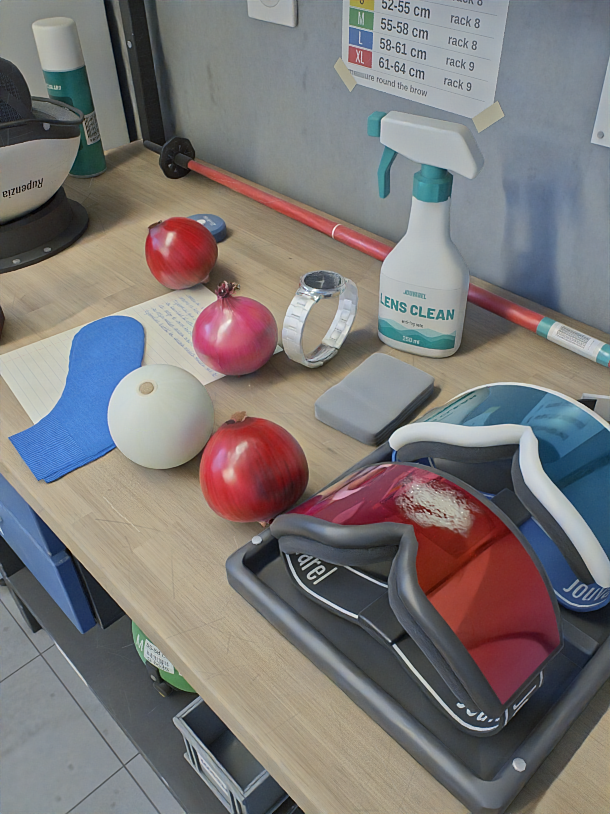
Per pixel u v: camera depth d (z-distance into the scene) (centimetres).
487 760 39.8
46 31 92.0
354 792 39.3
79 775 123.2
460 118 74.7
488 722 40.1
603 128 63.8
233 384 67.0
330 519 40.0
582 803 38.6
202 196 99.0
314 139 91.9
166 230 75.1
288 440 51.0
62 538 56.2
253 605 47.5
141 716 111.7
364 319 74.7
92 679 116.7
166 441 53.8
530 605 38.7
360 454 59.4
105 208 96.8
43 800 120.2
